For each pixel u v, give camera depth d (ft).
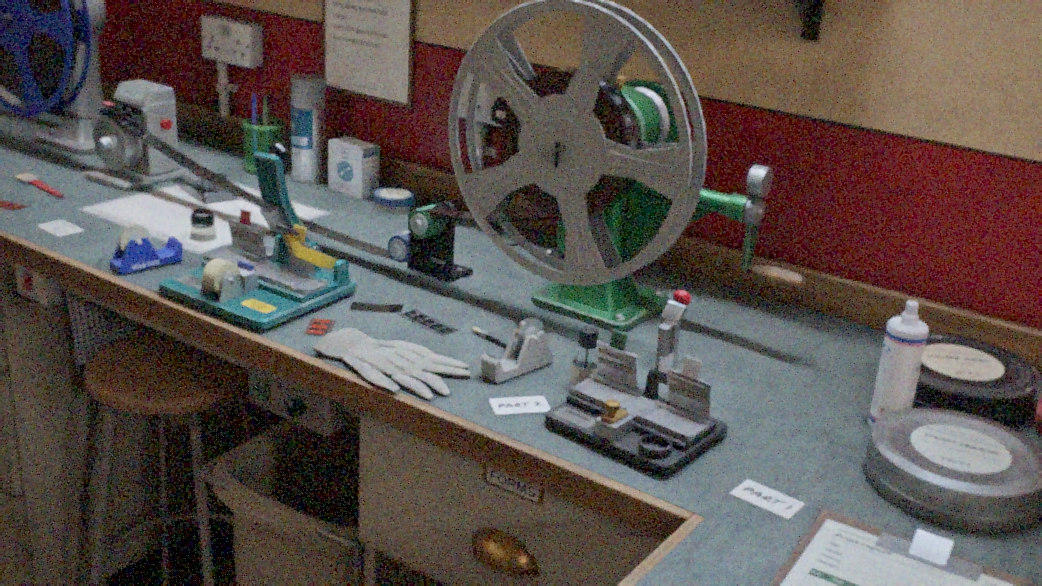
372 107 7.117
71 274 5.671
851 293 5.538
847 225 5.516
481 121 6.494
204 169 6.498
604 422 4.197
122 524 7.600
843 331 5.457
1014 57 4.871
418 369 4.715
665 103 5.372
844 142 5.411
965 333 5.265
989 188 5.081
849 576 3.574
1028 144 4.935
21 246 5.874
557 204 5.008
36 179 6.797
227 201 6.713
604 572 4.240
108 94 8.568
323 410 4.851
